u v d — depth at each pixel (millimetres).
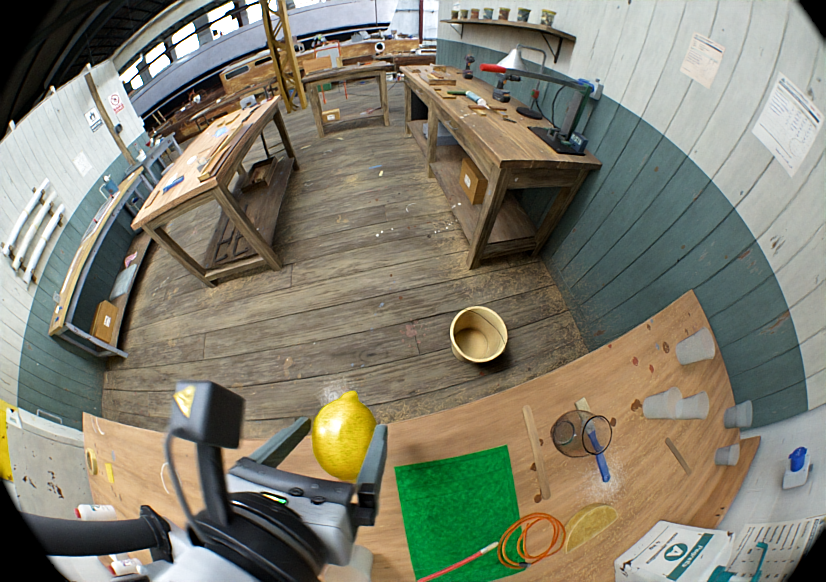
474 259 1475
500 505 279
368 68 2010
